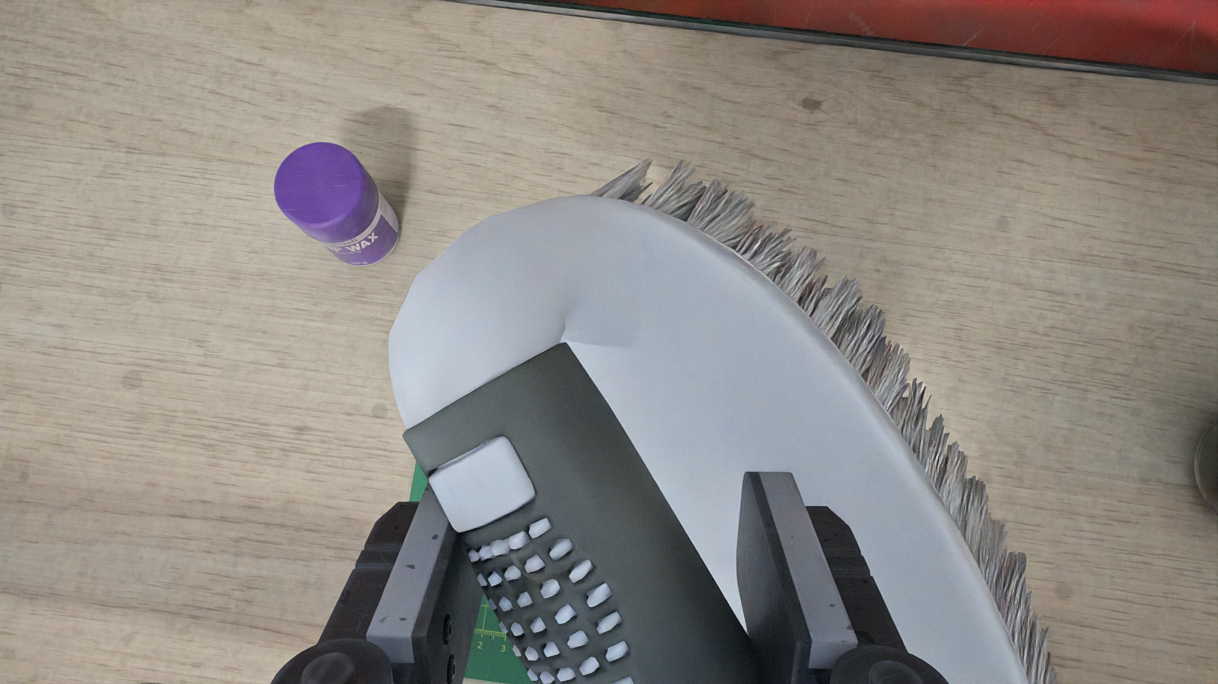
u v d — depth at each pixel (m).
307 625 0.329
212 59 0.379
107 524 0.338
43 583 0.333
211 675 0.326
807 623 0.086
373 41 0.380
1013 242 0.357
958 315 0.351
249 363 0.350
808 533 0.101
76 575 0.334
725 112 0.371
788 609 0.088
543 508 0.095
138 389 0.349
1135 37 0.150
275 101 0.374
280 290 0.357
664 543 0.100
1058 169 0.364
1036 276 0.354
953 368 0.347
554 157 0.368
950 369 0.347
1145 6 0.143
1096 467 0.338
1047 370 0.346
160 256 0.360
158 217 0.364
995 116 0.369
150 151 0.370
